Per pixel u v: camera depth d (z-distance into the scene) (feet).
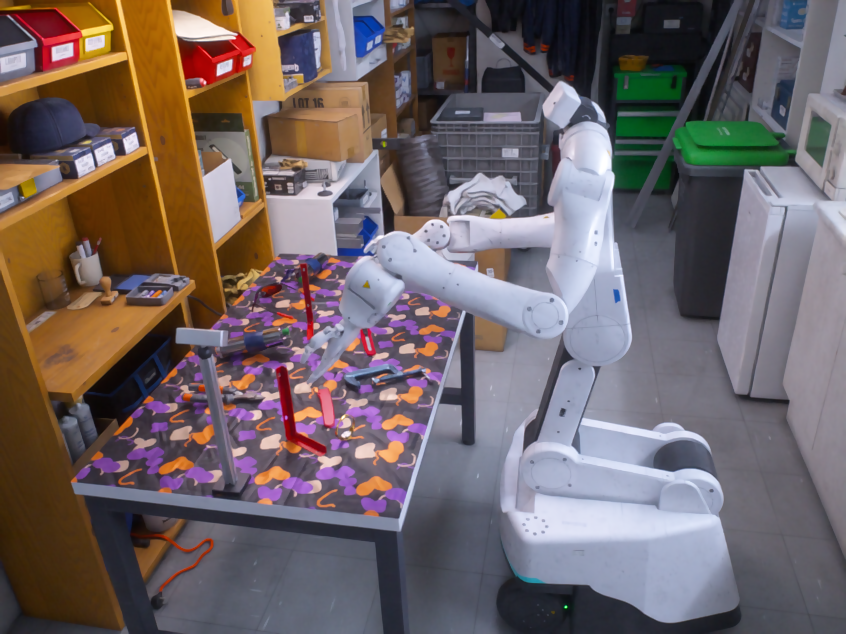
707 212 10.546
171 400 5.796
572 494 6.276
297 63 9.361
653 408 9.421
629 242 14.356
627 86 15.866
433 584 7.037
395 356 6.244
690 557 5.952
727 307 10.109
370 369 6.021
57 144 5.932
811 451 8.151
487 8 15.667
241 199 9.049
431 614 6.728
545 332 4.409
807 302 8.146
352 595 6.964
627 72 15.865
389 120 13.631
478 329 10.773
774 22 12.309
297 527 4.768
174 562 7.439
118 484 4.916
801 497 7.860
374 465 4.971
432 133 13.199
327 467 4.975
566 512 6.092
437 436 9.103
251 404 5.695
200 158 8.040
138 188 6.958
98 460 5.157
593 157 4.479
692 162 10.175
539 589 6.069
